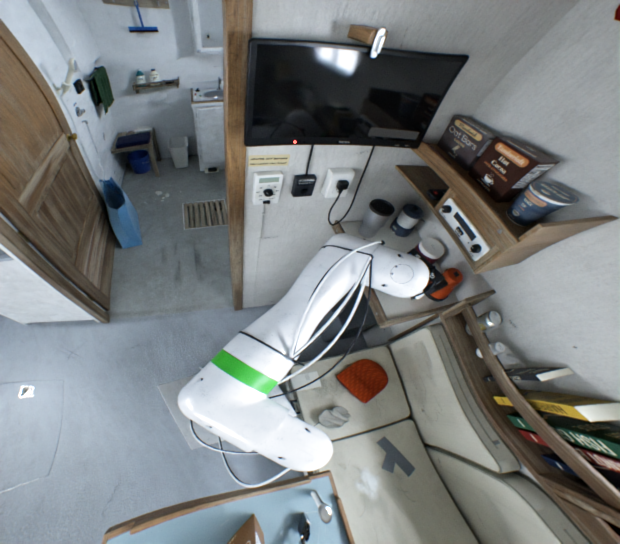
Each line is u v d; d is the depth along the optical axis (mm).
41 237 1016
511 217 539
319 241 1197
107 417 1263
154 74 1835
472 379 650
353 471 841
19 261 923
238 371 433
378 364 1146
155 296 1800
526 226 536
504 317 674
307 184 835
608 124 440
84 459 1115
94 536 978
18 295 1170
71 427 1200
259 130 566
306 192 869
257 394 429
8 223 828
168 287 1848
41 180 1018
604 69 445
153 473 1099
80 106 1466
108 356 1513
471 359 691
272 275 1418
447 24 445
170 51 1728
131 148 2203
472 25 456
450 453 817
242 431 377
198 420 401
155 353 1559
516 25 475
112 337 1595
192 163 2722
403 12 417
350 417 994
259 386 430
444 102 609
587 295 486
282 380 514
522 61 530
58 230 1184
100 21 1481
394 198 1002
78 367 1438
